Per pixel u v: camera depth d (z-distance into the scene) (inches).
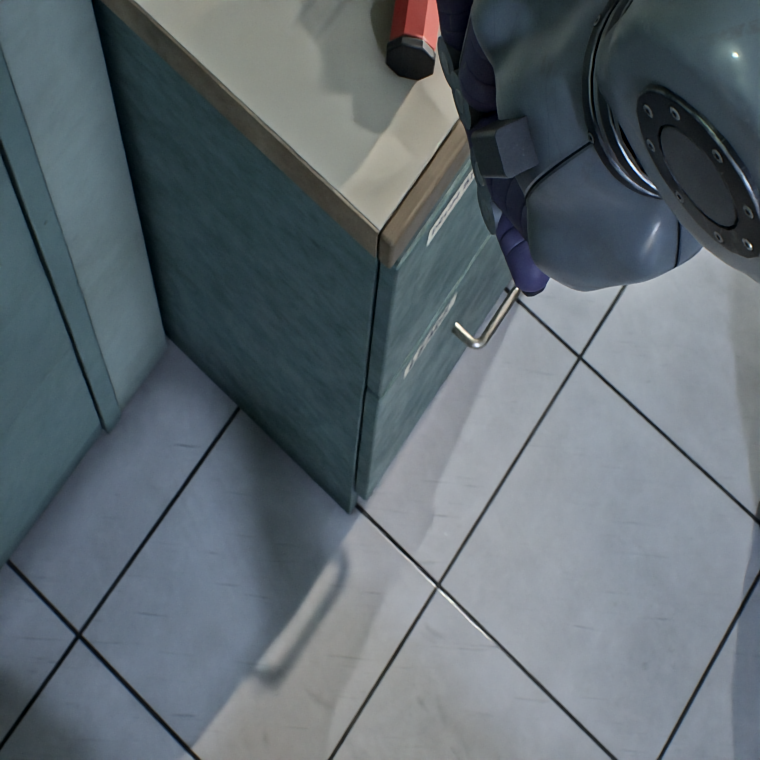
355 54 32.83
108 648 59.69
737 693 60.99
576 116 17.04
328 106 32.38
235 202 44.88
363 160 32.03
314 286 44.87
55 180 44.86
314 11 33.09
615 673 60.87
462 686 60.24
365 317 43.41
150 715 58.99
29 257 45.98
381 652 60.43
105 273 52.56
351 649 60.38
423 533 62.10
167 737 58.78
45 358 51.66
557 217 18.50
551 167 17.61
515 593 61.60
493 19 18.26
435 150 32.26
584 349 65.28
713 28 12.31
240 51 32.64
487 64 19.84
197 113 41.95
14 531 58.53
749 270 14.32
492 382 64.42
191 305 57.24
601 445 63.89
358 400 49.69
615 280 18.67
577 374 64.83
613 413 64.39
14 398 51.11
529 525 62.55
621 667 60.96
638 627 61.53
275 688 59.67
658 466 63.78
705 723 60.51
